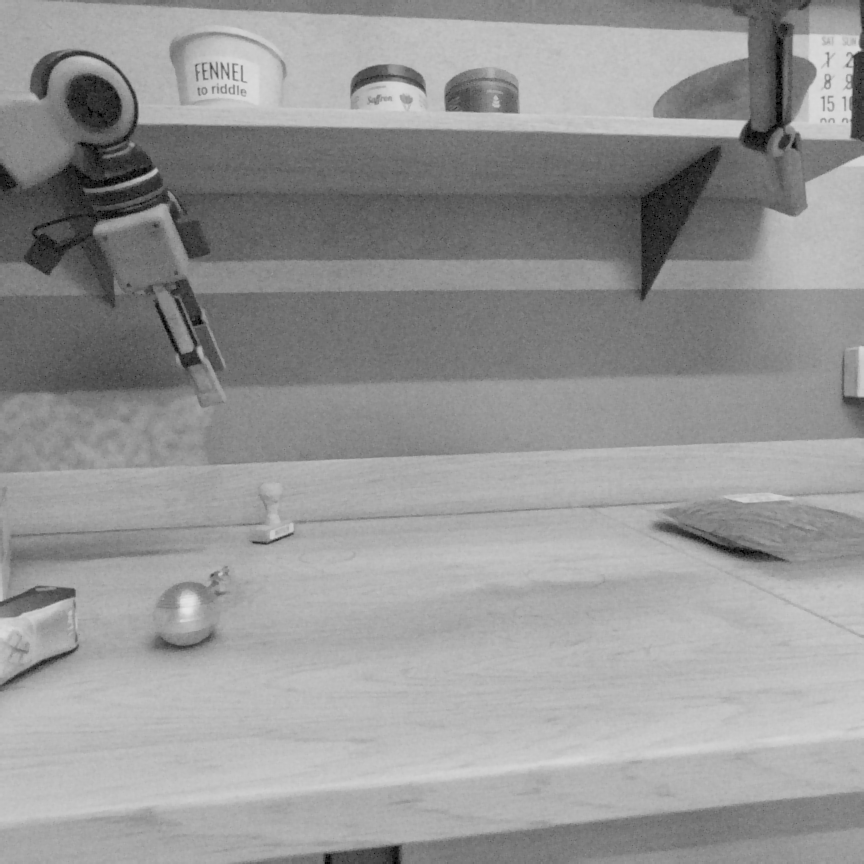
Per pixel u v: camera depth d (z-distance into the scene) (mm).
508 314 901
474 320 895
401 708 339
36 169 436
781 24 298
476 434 906
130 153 467
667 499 924
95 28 810
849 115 946
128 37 815
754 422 959
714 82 726
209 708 344
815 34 931
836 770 302
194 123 623
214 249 845
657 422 939
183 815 264
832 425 975
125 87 446
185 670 393
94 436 841
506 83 734
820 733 303
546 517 845
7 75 800
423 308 885
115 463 846
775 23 298
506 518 847
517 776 282
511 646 418
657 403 937
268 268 856
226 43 660
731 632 429
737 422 955
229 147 680
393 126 647
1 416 824
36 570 643
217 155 701
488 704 340
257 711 339
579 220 905
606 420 929
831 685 350
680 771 292
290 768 286
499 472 890
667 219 834
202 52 661
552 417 918
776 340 955
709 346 942
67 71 420
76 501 821
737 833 310
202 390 583
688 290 932
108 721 332
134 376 842
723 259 936
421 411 894
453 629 452
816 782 301
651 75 905
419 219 877
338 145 685
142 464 851
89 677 387
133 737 316
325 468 859
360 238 868
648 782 290
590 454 905
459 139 679
